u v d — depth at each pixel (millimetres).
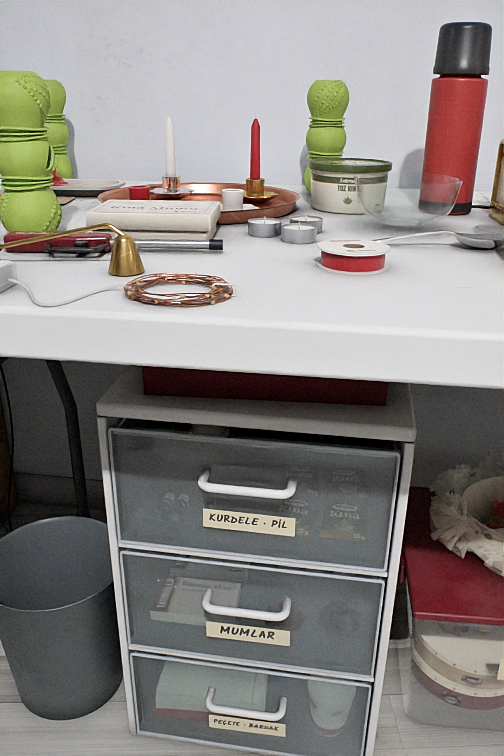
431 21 1016
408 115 1077
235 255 625
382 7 1018
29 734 962
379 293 511
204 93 1108
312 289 519
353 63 1057
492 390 1252
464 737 965
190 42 1078
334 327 442
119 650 1012
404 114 1077
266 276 554
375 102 1076
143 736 963
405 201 956
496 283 542
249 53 1072
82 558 1082
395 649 1122
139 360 472
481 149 1082
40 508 1494
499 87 1040
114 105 1136
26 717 989
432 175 839
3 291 507
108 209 668
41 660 917
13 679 1054
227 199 786
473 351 433
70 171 1087
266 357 457
